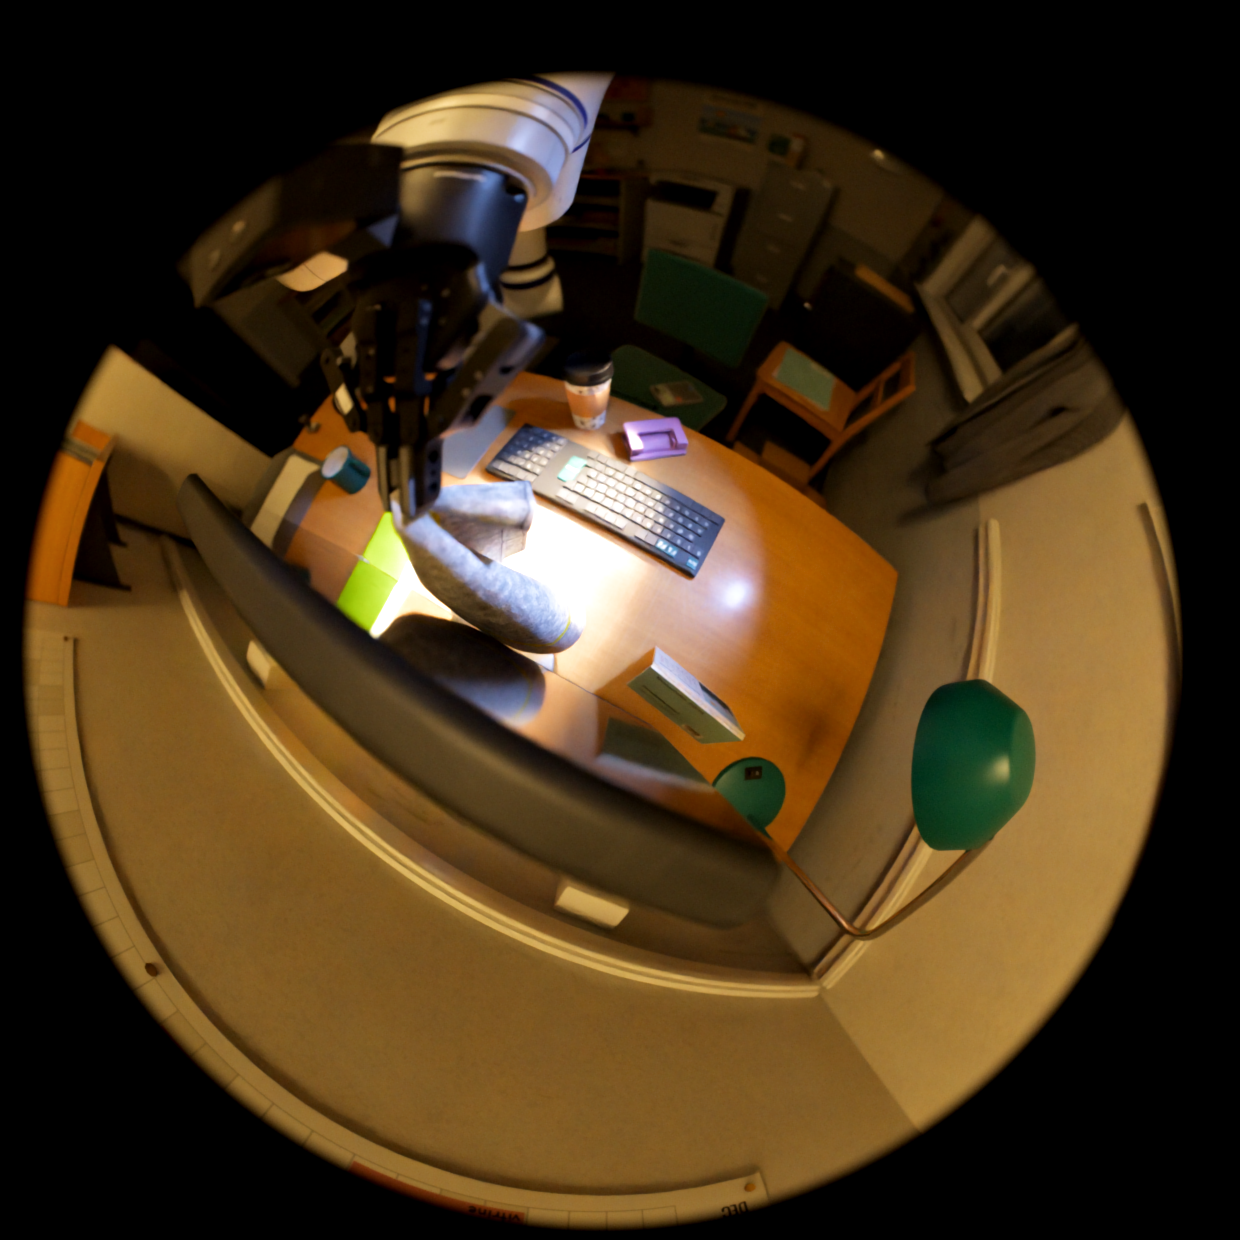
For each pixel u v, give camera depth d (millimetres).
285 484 538
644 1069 123
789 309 1439
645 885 91
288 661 96
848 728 518
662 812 100
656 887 91
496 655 258
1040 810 108
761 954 345
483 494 178
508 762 95
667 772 160
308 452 558
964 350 300
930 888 120
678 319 645
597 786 98
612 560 535
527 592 281
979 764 95
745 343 603
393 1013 103
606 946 279
